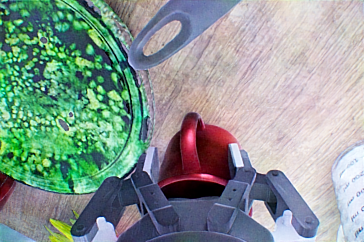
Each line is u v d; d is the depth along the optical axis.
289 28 0.227
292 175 0.311
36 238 0.473
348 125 0.267
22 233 0.474
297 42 0.232
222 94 0.270
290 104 0.265
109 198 0.183
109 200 0.182
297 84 0.253
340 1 0.207
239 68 0.254
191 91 0.273
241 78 0.259
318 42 0.229
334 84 0.247
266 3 0.219
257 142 0.294
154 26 0.194
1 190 0.321
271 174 0.193
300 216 0.154
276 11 0.222
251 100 0.269
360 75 0.237
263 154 0.301
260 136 0.289
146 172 0.208
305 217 0.151
